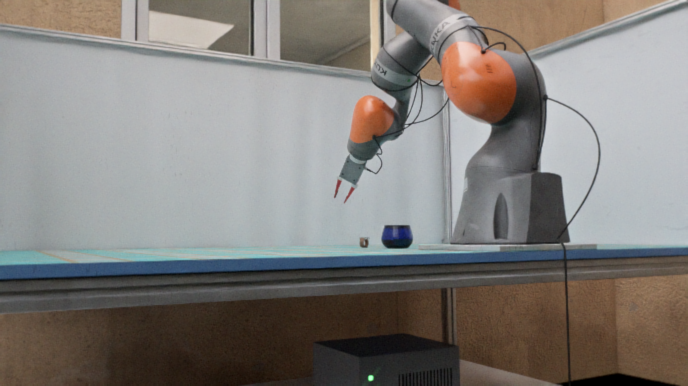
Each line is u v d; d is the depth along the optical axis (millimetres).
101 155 2149
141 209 2203
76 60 2130
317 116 2544
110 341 2207
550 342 3245
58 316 2132
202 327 2369
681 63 1856
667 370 3233
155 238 2213
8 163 2012
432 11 1616
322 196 2525
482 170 1403
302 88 2521
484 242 1353
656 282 3299
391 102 2715
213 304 2395
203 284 988
